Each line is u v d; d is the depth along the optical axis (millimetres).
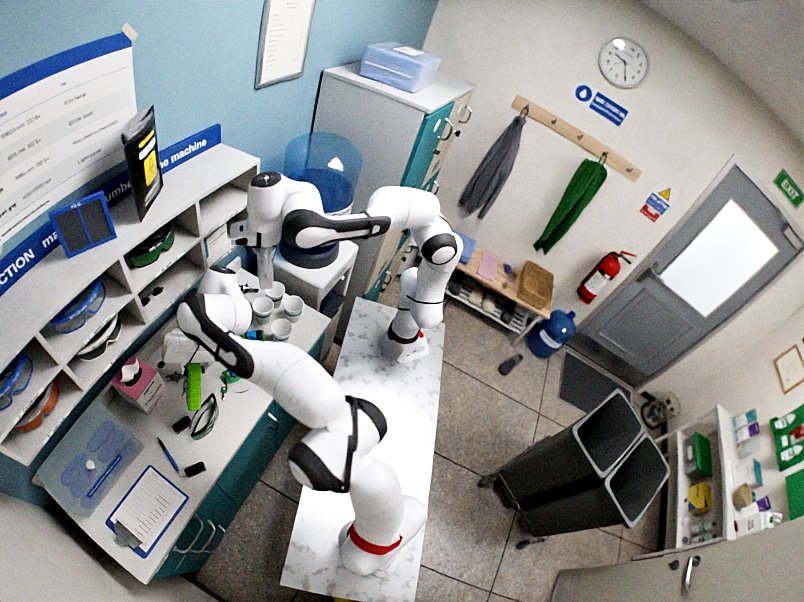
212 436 988
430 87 1280
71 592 460
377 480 619
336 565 992
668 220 1850
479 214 2381
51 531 646
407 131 1185
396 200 845
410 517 793
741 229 1595
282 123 1134
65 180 506
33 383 500
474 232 2621
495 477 1980
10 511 519
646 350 2605
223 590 1351
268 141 1127
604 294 2458
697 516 1788
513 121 1810
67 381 636
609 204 1998
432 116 1153
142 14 428
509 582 1712
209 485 903
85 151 517
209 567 1397
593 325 2714
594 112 1659
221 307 719
